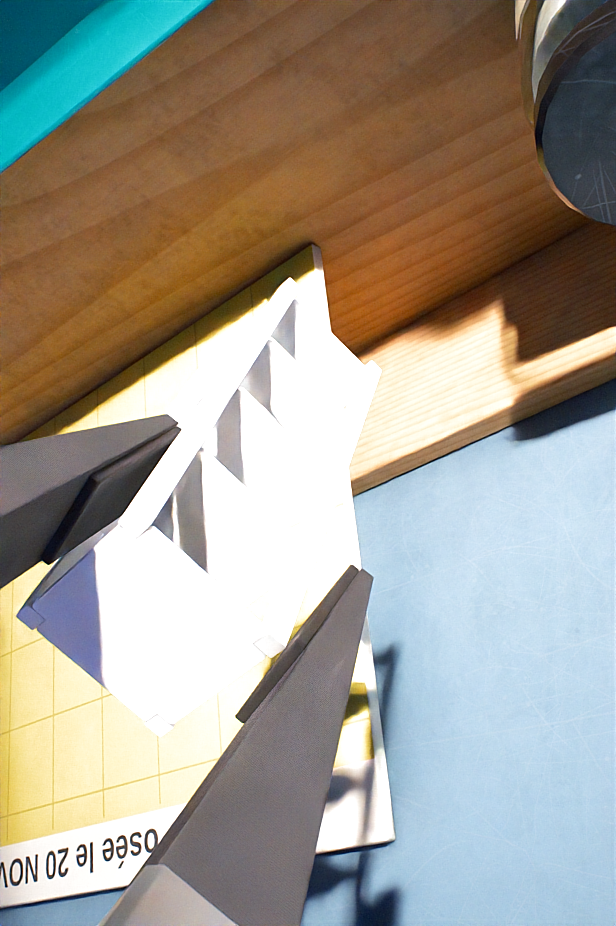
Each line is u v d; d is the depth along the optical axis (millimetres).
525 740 330
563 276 416
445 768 347
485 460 411
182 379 487
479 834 324
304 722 136
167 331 502
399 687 382
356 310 477
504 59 368
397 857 343
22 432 582
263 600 412
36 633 524
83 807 461
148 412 501
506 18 356
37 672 514
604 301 391
